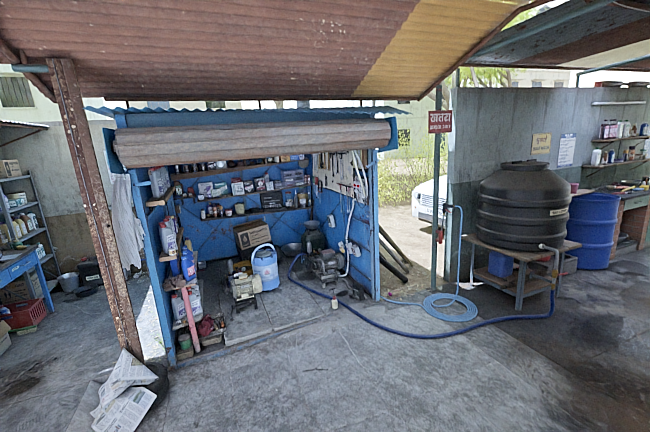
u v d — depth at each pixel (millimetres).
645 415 1827
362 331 2788
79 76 1984
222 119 2382
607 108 4013
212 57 2049
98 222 1992
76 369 2532
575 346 2429
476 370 2251
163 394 2267
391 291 3461
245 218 4783
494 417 1876
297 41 2045
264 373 2449
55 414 2103
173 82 2206
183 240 4369
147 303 3552
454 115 3148
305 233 4437
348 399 2097
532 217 2738
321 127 2395
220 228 4672
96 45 1768
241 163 4346
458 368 2281
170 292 2961
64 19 1556
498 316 2881
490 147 3392
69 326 3177
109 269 2071
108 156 1894
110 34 1697
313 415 1991
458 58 2628
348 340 2682
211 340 2820
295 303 3345
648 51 3211
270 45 2040
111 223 2019
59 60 1760
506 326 2728
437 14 2036
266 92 2567
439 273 3835
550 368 2226
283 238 5086
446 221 3478
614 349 2371
